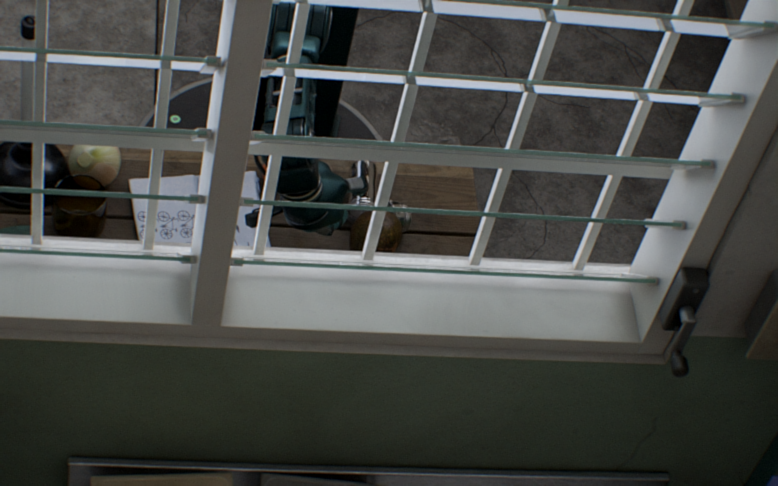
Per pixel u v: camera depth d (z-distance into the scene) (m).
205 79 3.468
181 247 2.035
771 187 1.798
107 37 3.841
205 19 3.928
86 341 1.928
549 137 3.878
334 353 1.980
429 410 2.090
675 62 4.109
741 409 2.144
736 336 2.014
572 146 3.873
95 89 3.737
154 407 2.042
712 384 2.092
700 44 4.166
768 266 1.909
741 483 2.294
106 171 2.517
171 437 2.097
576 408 2.111
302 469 2.153
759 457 2.243
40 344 1.925
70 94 3.715
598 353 2.041
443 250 2.598
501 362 2.019
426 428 2.122
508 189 3.757
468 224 2.639
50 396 2.009
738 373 2.077
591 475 2.220
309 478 2.121
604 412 2.124
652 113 3.985
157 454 2.126
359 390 2.044
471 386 2.055
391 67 3.932
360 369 2.009
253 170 2.634
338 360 1.991
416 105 3.869
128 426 2.071
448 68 3.961
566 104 3.954
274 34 2.417
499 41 4.048
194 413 2.058
